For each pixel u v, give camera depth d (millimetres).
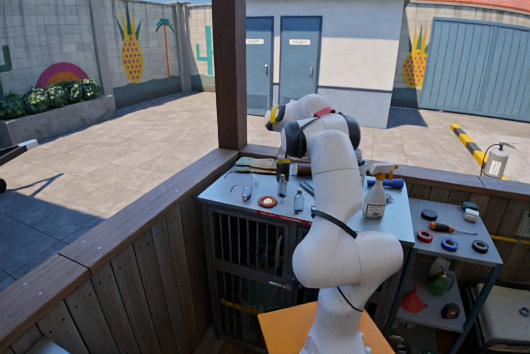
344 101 5866
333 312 640
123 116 6565
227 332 1647
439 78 7097
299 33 5653
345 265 576
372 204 1070
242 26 1523
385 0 4935
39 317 655
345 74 5671
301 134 724
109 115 6367
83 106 5689
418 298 1227
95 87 5923
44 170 3770
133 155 4314
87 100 5812
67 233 2512
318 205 643
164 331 1252
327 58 5680
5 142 4509
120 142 4864
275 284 1274
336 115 777
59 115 5210
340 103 5909
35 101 4721
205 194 1260
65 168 3840
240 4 1460
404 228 1038
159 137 5127
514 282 1283
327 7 5329
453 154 4513
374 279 600
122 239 931
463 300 1558
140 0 7368
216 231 1426
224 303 1543
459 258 1004
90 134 5290
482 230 1142
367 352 696
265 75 6220
